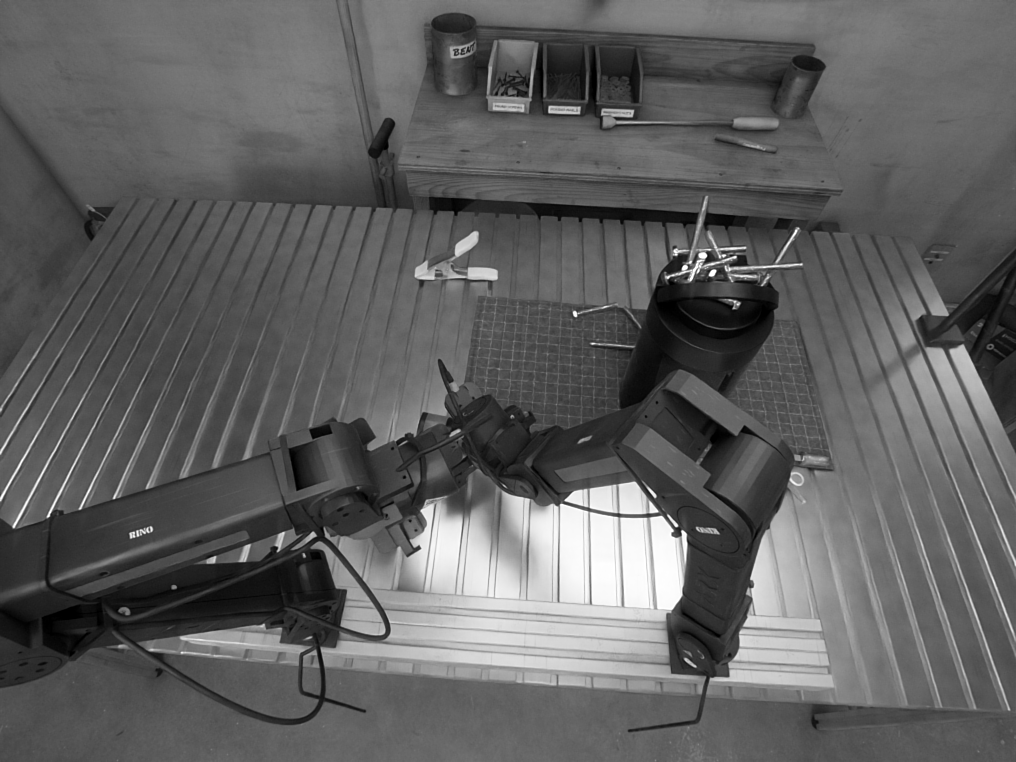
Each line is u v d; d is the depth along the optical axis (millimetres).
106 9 1355
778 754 1323
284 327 1023
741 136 1235
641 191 1198
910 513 834
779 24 1270
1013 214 1630
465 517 839
